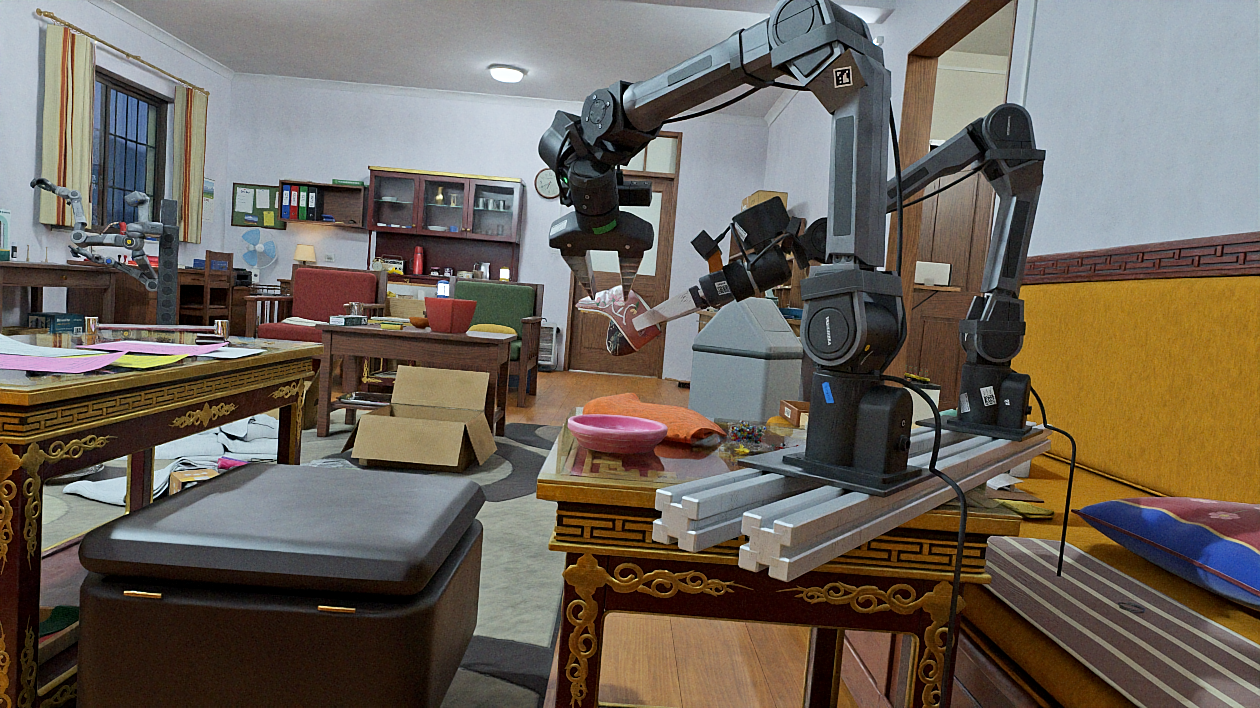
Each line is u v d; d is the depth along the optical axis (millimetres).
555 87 7489
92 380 1198
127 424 1346
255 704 1074
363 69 7409
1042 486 1782
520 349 5416
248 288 7445
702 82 822
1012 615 990
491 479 3252
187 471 2589
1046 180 2541
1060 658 876
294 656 1069
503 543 2444
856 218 691
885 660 1379
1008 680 952
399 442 3254
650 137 926
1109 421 1936
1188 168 1892
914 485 691
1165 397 1745
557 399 5954
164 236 5230
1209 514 1127
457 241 8098
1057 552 1234
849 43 699
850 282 673
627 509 826
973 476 890
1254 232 1561
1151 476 1771
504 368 4189
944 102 5650
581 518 827
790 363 3369
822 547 571
